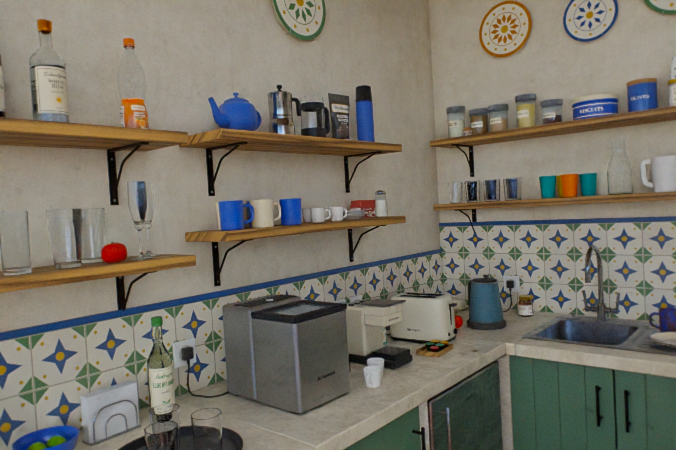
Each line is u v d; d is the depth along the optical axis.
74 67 1.566
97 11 1.621
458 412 1.962
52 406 1.488
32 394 1.451
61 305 1.524
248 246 2.043
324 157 2.381
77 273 1.327
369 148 2.238
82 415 1.455
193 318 1.838
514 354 2.202
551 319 2.575
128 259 1.553
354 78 2.554
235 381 1.733
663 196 2.183
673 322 2.200
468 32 2.938
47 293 1.497
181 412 1.642
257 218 1.844
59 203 1.526
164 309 1.755
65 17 1.550
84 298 1.573
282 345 1.578
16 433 1.419
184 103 1.844
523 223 2.787
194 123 1.873
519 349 2.185
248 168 2.051
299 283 2.228
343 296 2.439
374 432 1.579
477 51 2.911
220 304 1.924
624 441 1.974
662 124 2.373
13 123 1.226
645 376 1.916
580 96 2.586
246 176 2.043
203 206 1.893
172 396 1.598
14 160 1.441
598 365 1.992
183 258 1.554
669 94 2.185
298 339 1.548
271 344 1.609
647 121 2.330
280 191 2.175
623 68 2.459
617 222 2.501
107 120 1.637
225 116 1.788
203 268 1.888
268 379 1.628
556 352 2.089
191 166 1.860
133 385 1.541
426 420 1.805
